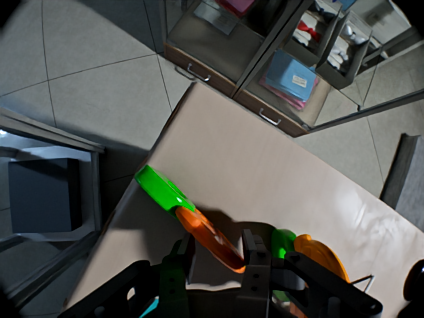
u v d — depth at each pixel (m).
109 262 0.203
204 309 0.084
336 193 0.243
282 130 1.204
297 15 0.507
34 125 0.497
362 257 0.243
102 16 1.100
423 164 1.180
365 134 1.286
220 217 0.222
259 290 0.085
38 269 0.493
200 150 0.223
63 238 0.881
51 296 0.972
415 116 1.370
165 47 1.014
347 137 1.264
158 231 0.212
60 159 0.798
